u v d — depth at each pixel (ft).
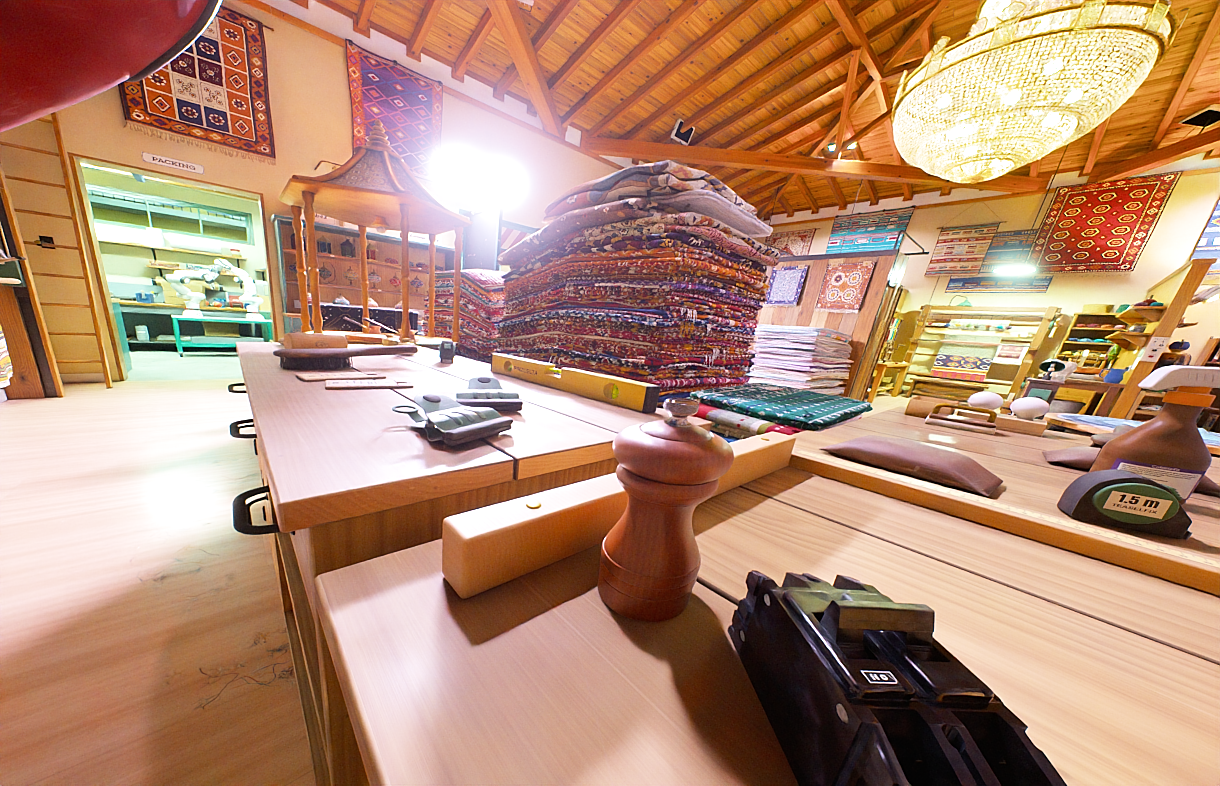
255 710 2.492
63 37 0.654
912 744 0.384
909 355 21.662
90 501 4.753
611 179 4.547
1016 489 1.499
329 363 2.415
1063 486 1.737
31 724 2.316
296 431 1.210
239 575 3.689
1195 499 1.700
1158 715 0.569
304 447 1.082
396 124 13.016
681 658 0.604
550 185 17.332
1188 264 11.732
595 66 14.219
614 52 13.691
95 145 9.523
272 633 3.077
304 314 5.733
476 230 14.713
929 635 0.456
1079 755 0.503
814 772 0.422
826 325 14.285
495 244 13.700
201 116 10.321
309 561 0.932
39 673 2.621
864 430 2.565
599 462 1.435
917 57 14.537
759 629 0.567
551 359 5.677
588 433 1.438
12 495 4.751
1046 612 0.782
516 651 0.594
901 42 13.905
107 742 2.254
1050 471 1.955
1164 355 13.985
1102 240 17.108
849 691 0.400
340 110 12.159
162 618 3.137
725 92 15.961
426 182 14.094
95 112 9.382
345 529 0.920
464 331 8.830
